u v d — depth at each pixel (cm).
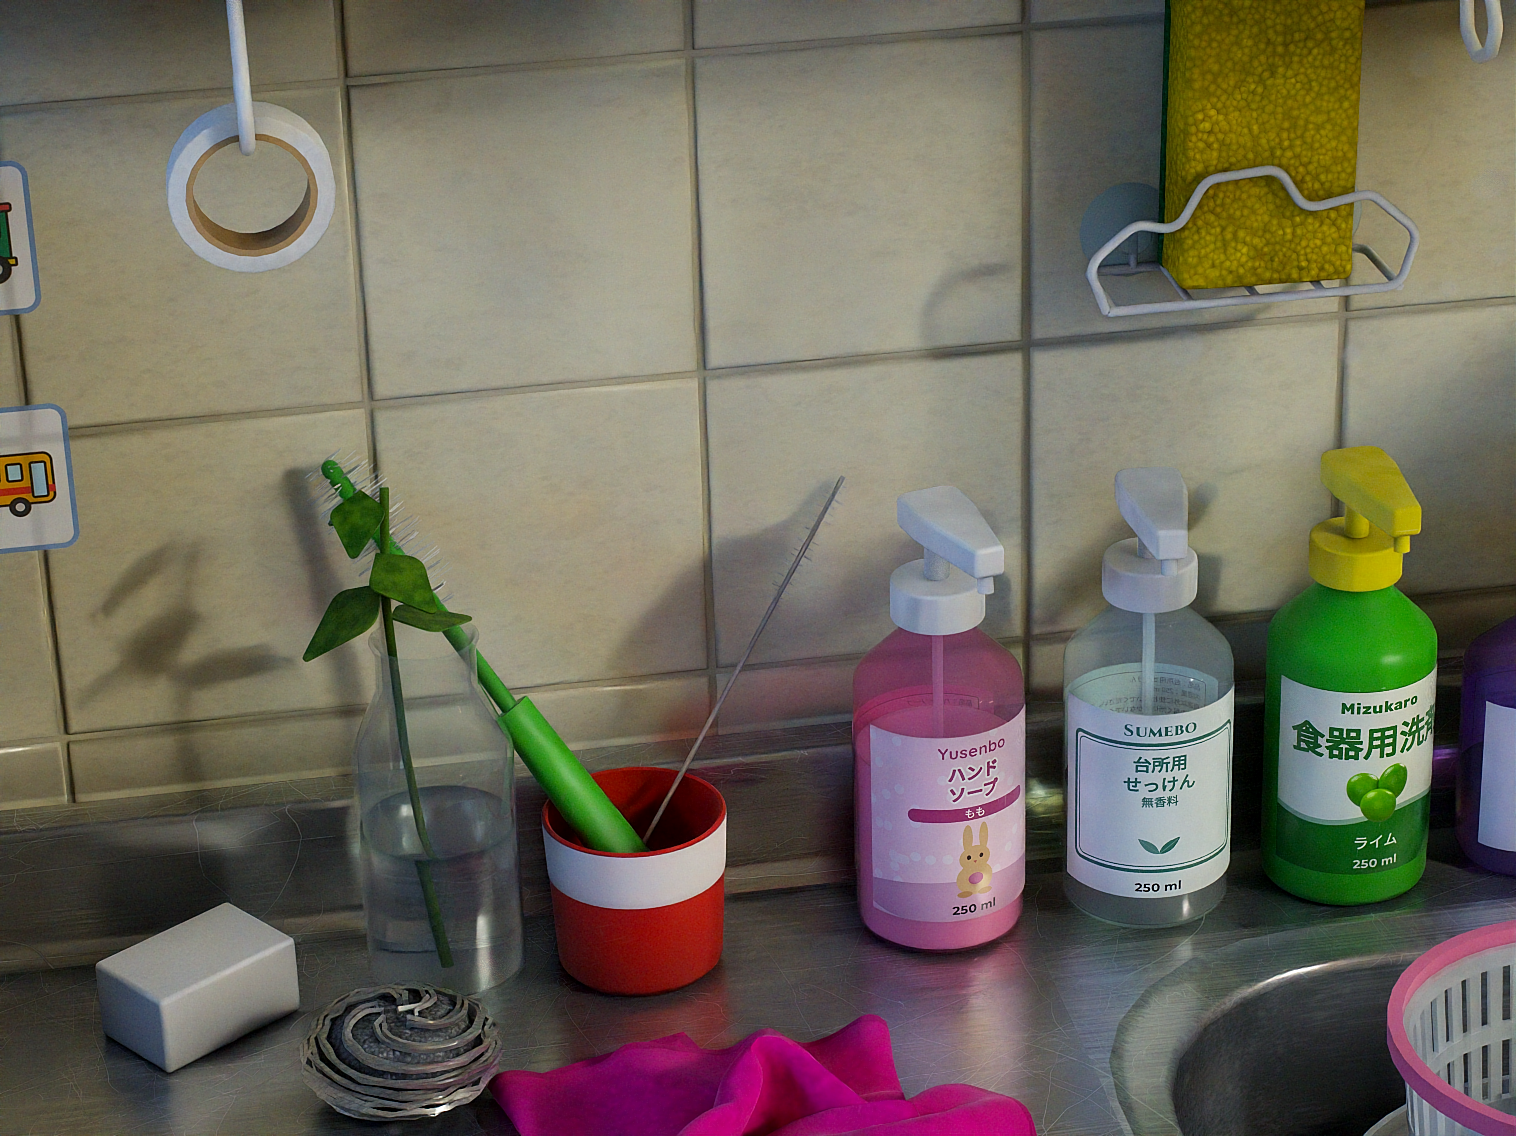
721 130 134.3
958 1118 123.2
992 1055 133.7
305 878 141.6
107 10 128.8
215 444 136.0
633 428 138.5
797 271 137.1
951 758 136.0
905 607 135.6
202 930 137.0
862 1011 136.5
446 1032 130.4
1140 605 136.6
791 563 141.9
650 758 142.6
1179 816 138.7
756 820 143.9
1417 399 143.5
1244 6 131.1
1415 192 140.0
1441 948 133.5
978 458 141.4
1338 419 143.5
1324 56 132.4
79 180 131.1
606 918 136.0
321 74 131.0
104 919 140.9
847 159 135.6
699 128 134.2
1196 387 141.7
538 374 137.0
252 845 140.6
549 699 142.5
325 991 138.8
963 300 138.6
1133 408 141.7
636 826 141.2
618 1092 131.3
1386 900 142.1
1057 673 145.8
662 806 139.4
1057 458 142.0
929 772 136.3
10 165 130.3
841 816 144.4
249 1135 130.4
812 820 144.3
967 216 137.3
